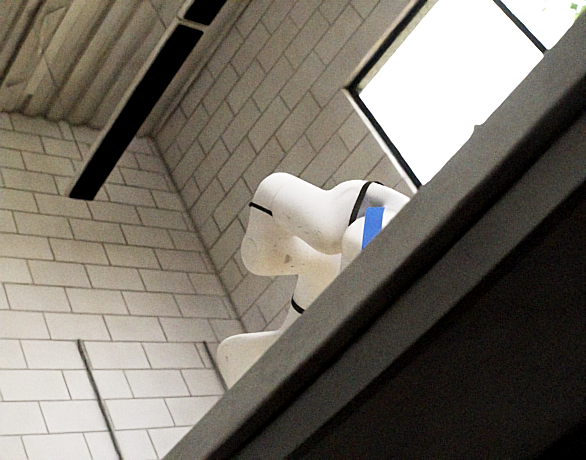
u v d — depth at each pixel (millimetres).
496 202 644
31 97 5639
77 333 4597
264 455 806
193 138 6130
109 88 5935
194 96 6177
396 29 4869
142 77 3830
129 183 5913
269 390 766
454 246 669
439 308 674
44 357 4326
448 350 873
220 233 5790
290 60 5441
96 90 5848
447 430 1129
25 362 4231
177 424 4559
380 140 4846
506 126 608
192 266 5668
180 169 6210
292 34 5452
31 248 4850
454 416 1087
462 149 636
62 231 5125
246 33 5805
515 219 629
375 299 698
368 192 1144
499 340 921
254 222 1270
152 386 4656
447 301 669
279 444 792
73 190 4204
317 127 5197
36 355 4302
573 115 600
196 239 5917
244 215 5623
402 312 701
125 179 5918
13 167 5265
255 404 778
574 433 1588
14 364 4167
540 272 815
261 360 778
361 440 993
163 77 3858
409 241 665
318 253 1305
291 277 5237
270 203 1226
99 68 5719
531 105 594
